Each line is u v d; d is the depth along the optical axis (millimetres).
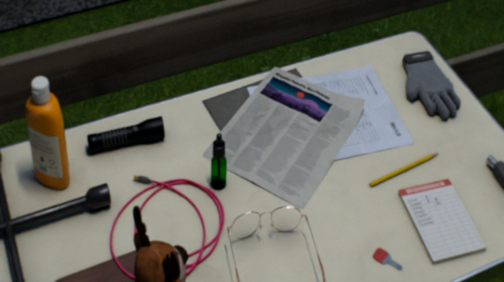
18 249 1261
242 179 1388
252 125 1484
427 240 1293
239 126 1481
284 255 1273
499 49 2039
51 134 1288
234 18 1620
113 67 1554
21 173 1380
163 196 1354
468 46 2980
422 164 1430
